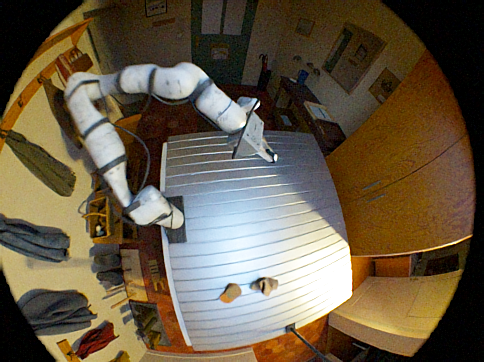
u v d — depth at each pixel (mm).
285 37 1252
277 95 1612
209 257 631
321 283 630
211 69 1987
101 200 875
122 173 291
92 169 952
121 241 896
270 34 1301
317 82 1176
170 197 669
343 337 1016
